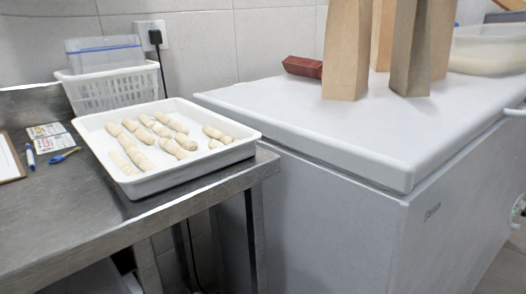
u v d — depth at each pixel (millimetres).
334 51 798
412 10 757
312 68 1007
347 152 564
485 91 854
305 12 1364
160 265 1226
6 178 546
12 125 782
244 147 573
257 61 1263
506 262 1488
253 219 667
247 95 919
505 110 767
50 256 375
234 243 1051
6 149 663
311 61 1038
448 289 952
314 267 746
